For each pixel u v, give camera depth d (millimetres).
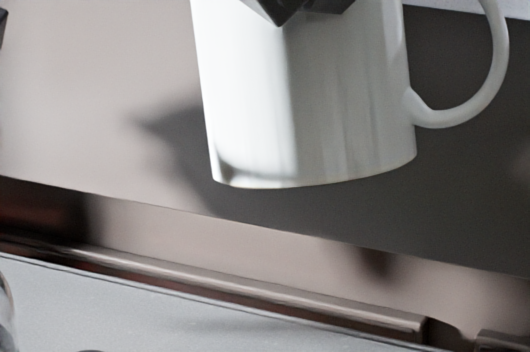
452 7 739
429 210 812
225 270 931
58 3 871
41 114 907
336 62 584
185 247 939
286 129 589
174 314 862
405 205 817
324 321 894
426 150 800
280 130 589
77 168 909
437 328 878
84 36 871
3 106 917
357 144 592
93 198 957
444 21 768
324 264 897
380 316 880
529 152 773
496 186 789
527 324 850
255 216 864
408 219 820
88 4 862
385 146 599
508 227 794
